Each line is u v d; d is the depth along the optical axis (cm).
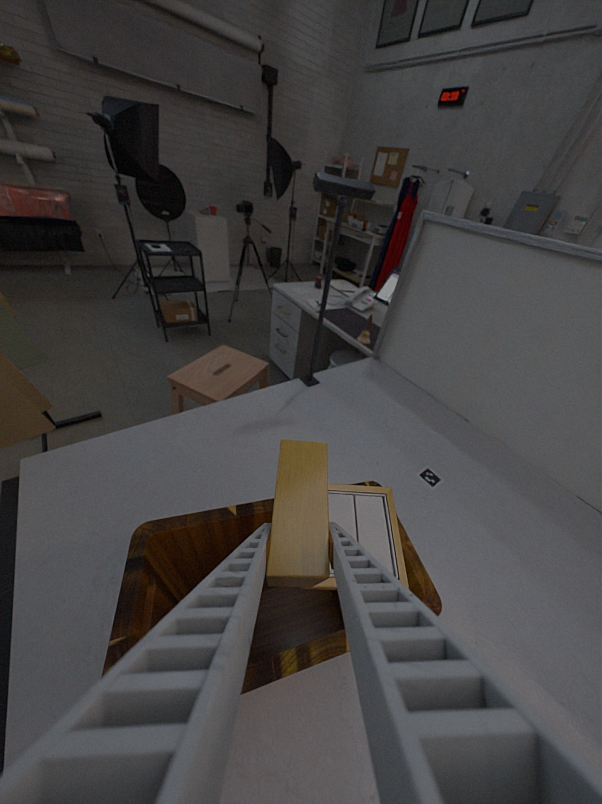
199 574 38.2
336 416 94.9
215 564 37.6
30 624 44.4
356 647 6.7
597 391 73.4
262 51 342.7
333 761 38.6
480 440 96.9
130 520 58.6
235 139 385.2
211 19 302.9
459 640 5.8
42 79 273.7
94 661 42.3
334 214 509.5
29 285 302.7
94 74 288.7
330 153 468.7
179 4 285.4
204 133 363.3
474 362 96.2
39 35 259.6
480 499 77.1
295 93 392.9
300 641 46.4
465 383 101.1
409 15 341.9
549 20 256.2
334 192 67.2
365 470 78.7
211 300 349.2
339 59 398.8
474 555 64.4
